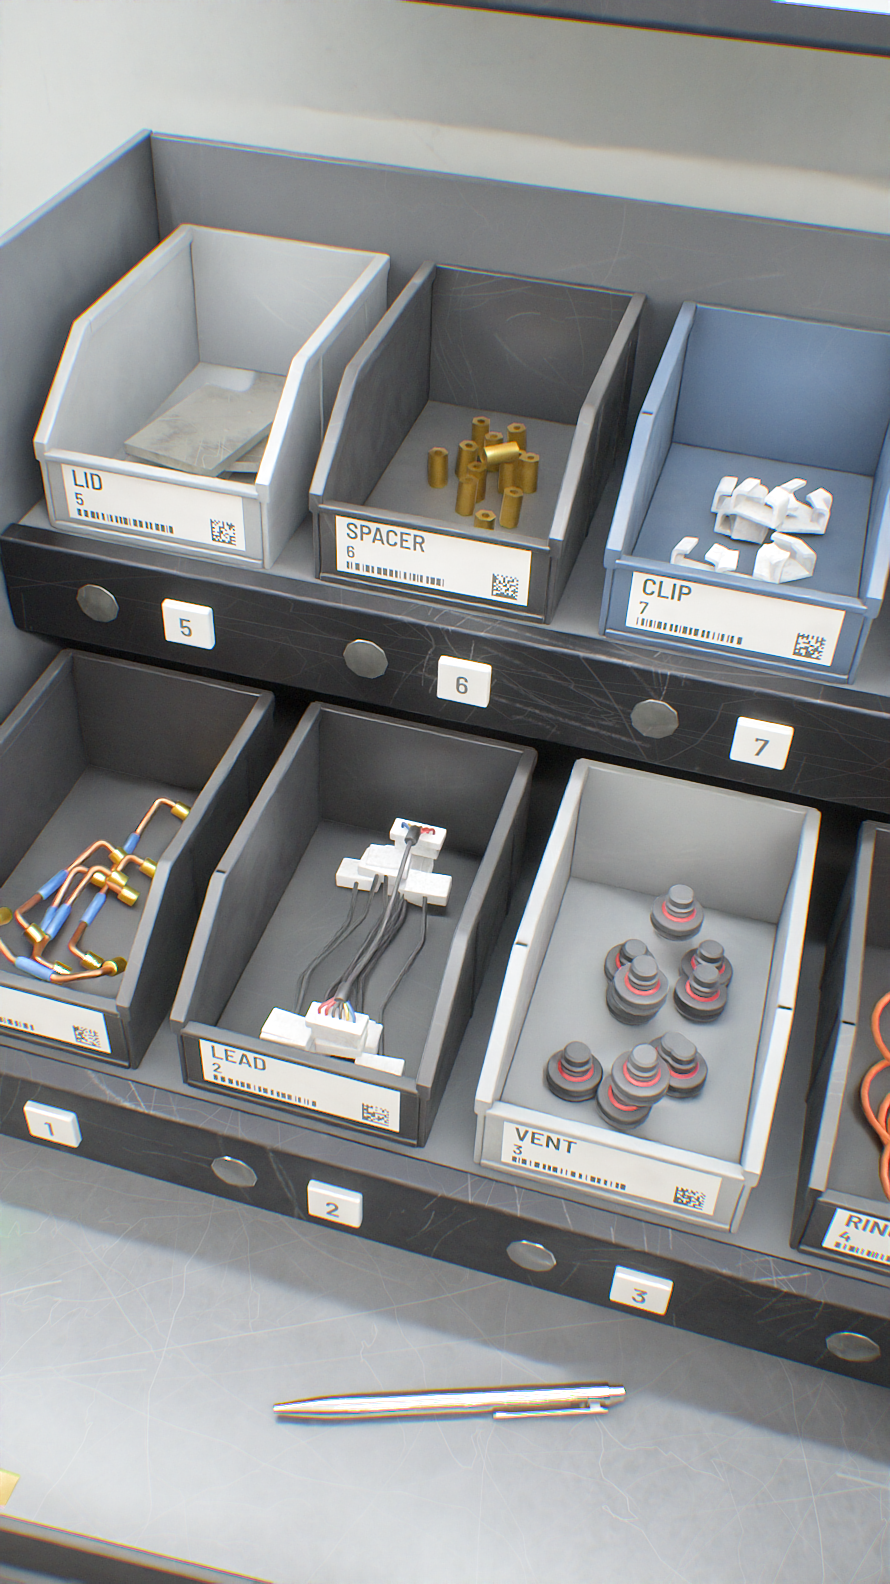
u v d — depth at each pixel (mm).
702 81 614
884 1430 576
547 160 653
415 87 649
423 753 661
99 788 720
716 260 651
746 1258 543
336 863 687
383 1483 555
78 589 638
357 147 674
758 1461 565
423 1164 568
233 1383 582
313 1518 545
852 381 666
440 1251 586
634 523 620
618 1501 553
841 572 633
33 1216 633
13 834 670
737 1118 588
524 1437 569
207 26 658
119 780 725
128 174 679
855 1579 535
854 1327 536
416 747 660
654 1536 544
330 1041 591
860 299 644
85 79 690
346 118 667
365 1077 557
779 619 570
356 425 625
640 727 598
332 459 597
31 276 616
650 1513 550
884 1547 544
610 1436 571
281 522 628
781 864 643
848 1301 531
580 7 528
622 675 584
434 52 637
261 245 705
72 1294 607
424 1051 552
